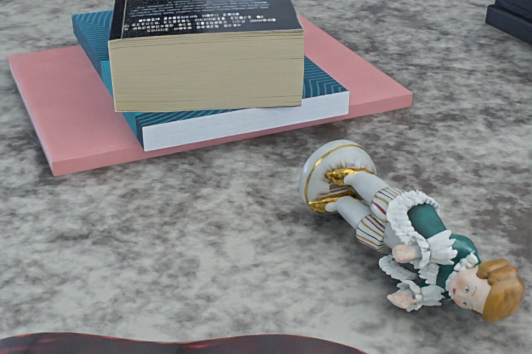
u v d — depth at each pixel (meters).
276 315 0.340
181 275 0.364
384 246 0.361
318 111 0.479
